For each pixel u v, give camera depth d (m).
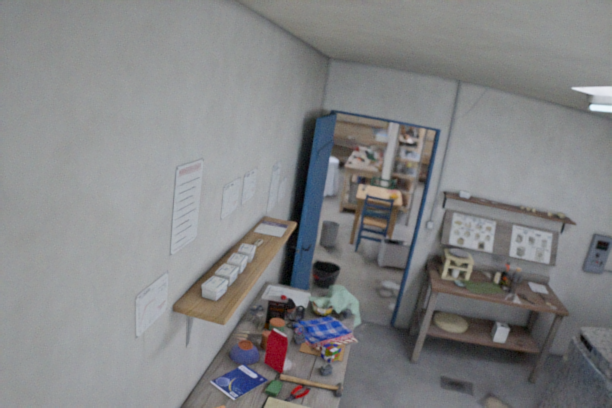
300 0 1.321
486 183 3.839
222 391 1.901
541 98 3.408
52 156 0.771
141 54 0.996
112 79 0.907
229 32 1.501
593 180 3.575
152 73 1.069
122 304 1.153
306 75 3.026
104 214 0.994
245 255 1.898
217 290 1.565
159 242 1.318
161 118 1.172
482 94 3.646
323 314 2.668
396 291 5.243
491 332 3.821
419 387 3.455
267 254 2.072
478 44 1.515
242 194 2.089
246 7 1.599
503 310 4.098
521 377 3.669
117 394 1.190
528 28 1.033
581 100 2.592
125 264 1.135
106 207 0.997
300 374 2.115
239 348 2.154
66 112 0.783
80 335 0.966
